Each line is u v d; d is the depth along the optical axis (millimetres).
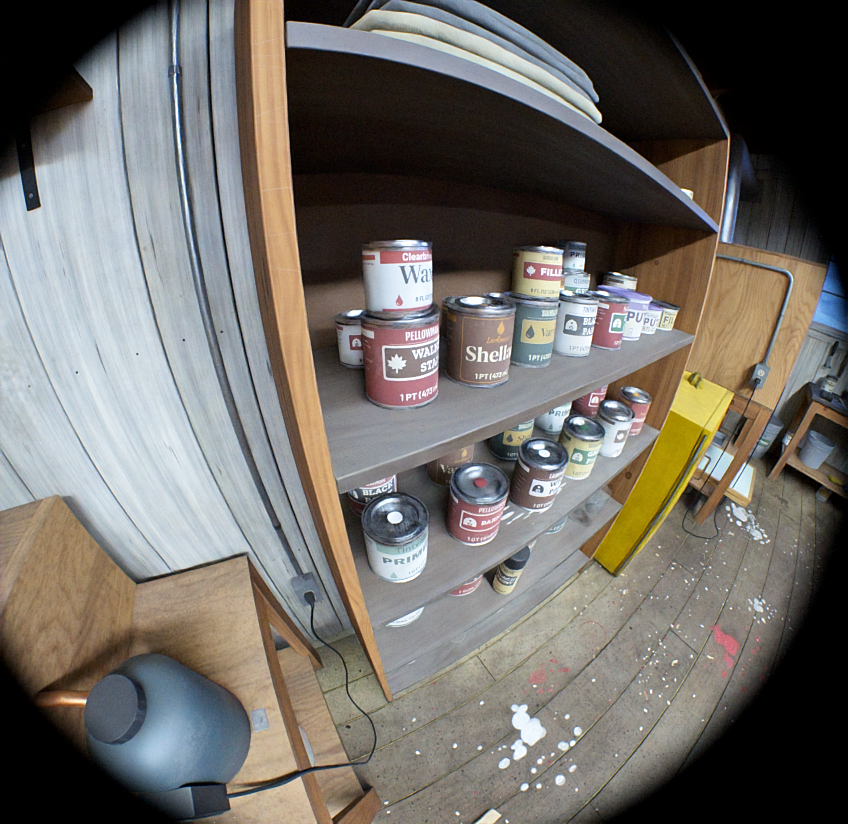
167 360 444
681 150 475
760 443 1613
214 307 443
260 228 159
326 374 436
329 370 449
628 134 540
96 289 333
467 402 349
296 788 238
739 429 1957
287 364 189
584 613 1063
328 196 422
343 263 486
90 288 327
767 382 880
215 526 618
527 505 605
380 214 472
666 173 542
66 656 233
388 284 280
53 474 389
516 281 393
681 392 948
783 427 1542
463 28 149
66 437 385
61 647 233
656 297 715
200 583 540
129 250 337
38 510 320
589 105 227
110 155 258
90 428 405
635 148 584
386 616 434
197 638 431
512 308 338
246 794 212
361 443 290
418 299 292
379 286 285
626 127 504
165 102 259
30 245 248
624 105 405
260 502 649
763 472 1516
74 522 381
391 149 306
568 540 897
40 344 311
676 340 582
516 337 420
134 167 285
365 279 297
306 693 733
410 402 335
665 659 774
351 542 570
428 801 531
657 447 913
